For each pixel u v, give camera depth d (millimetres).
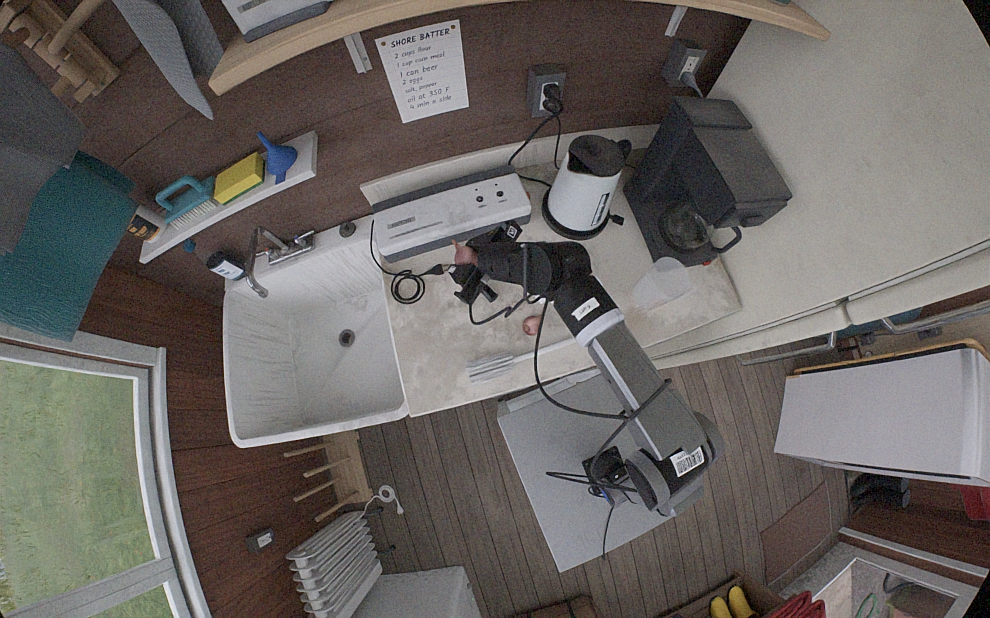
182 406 708
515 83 543
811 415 1100
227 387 704
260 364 863
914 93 140
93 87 182
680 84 533
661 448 231
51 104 116
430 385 647
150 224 436
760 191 395
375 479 1398
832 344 432
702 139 429
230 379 714
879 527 804
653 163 589
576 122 687
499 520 1316
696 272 686
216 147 441
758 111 438
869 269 306
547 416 633
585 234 709
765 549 1100
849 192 310
